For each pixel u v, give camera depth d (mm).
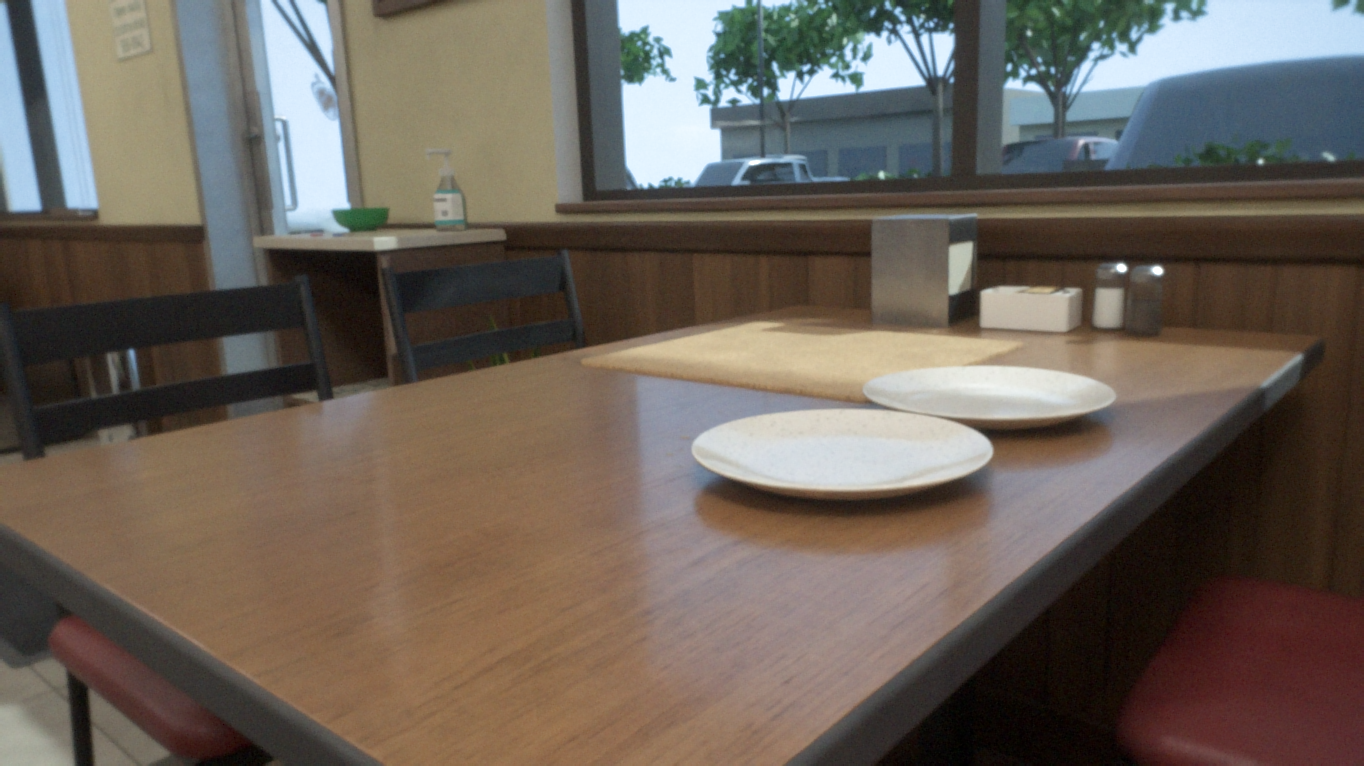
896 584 499
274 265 2317
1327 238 1192
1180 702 859
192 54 3126
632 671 420
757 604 481
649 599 492
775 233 1721
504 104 2161
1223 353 1079
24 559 622
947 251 1317
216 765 913
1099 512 595
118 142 3594
